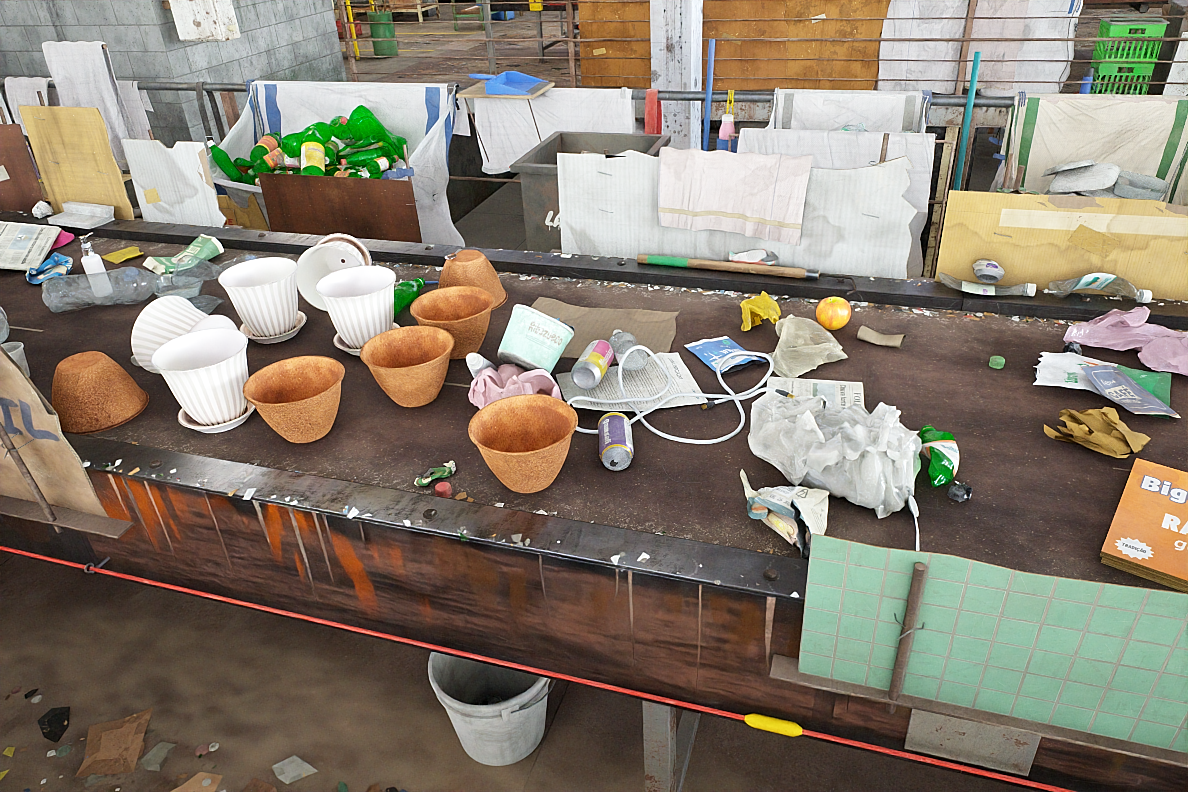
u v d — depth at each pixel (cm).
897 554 111.1
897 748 135.9
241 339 181.7
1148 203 198.5
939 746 132.1
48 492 173.7
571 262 242.1
